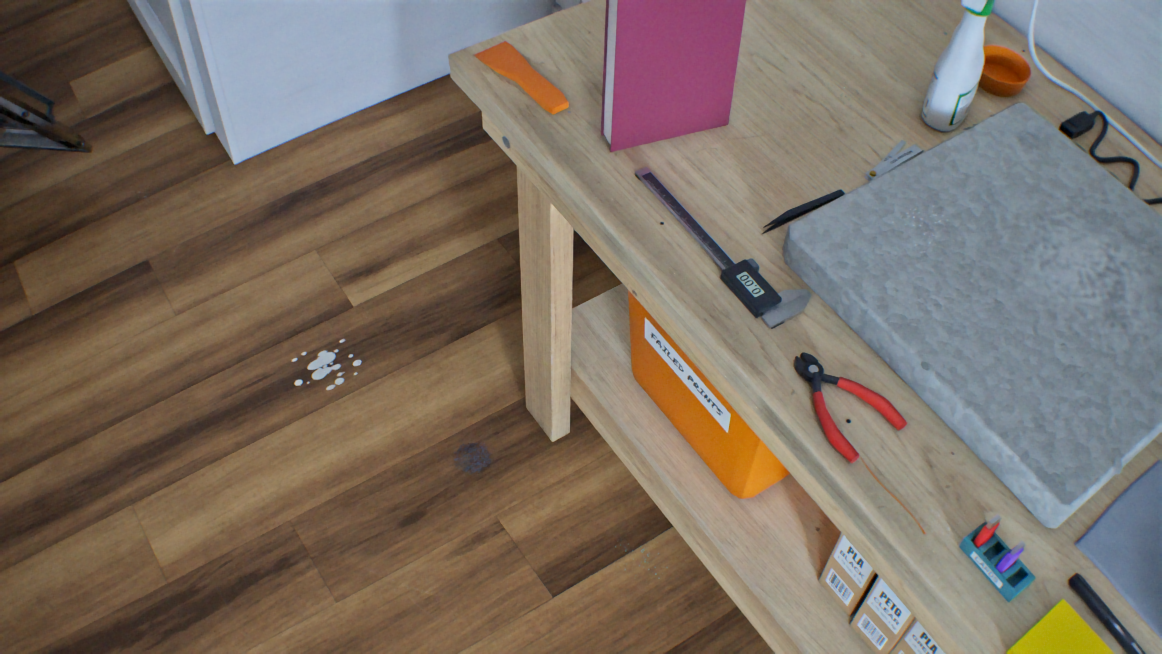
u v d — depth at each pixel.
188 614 1.724
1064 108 1.301
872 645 1.463
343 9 2.237
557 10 2.556
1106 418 0.963
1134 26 1.235
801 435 1.005
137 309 2.112
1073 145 1.193
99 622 1.707
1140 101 1.282
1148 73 1.250
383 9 2.298
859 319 1.059
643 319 1.590
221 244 2.217
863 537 1.047
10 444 1.914
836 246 1.088
